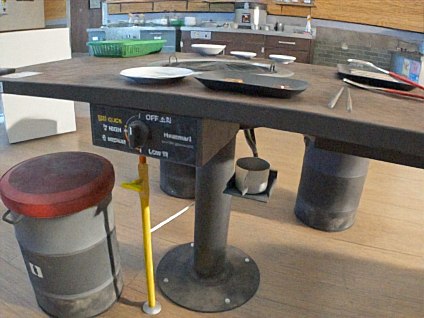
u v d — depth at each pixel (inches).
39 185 29.81
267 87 17.98
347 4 136.87
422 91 28.49
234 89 19.65
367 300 38.11
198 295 39.44
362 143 15.34
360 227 54.57
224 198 37.22
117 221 55.54
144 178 30.16
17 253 45.18
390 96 23.14
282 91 17.80
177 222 56.08
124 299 38.86
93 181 31.48
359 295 39.11
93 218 31.72
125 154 84.35
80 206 29.41
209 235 38.90
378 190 68.25
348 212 52.14
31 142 91.28
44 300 33.99
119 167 76.62
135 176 72.40
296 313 36.99
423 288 39.01
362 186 51.58
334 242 50.74
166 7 176.14
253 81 22.13
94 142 23.38
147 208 31.65
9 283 39.12
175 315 36.87
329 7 141.10
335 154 48.54
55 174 32.10
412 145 14.19
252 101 17.66
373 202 63.12
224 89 20.12
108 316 36.00
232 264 44.80
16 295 37.29
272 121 17.02
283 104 17.36
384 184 71.18
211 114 18.37
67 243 30.45
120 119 21.59
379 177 74.83
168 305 38.36
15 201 27.66
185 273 42.80
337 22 143.27
